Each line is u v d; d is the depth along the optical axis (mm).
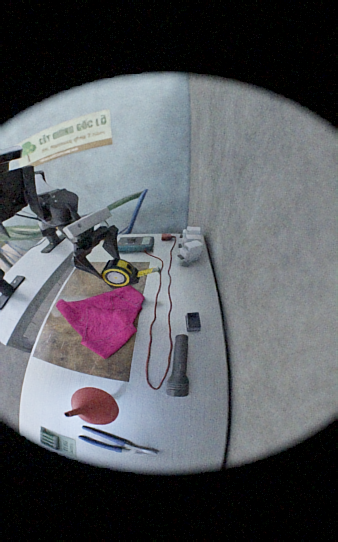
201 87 202
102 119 679
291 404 77
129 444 122
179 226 1804
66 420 151
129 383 253
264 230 204
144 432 156
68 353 296
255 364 190
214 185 465
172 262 547
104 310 386
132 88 372
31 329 1063
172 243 639
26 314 376
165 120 745
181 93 448
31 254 615
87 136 827
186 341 312
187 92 432
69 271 1672
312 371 79
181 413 197
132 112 649
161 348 321
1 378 583
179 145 983
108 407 192
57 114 481
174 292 447
